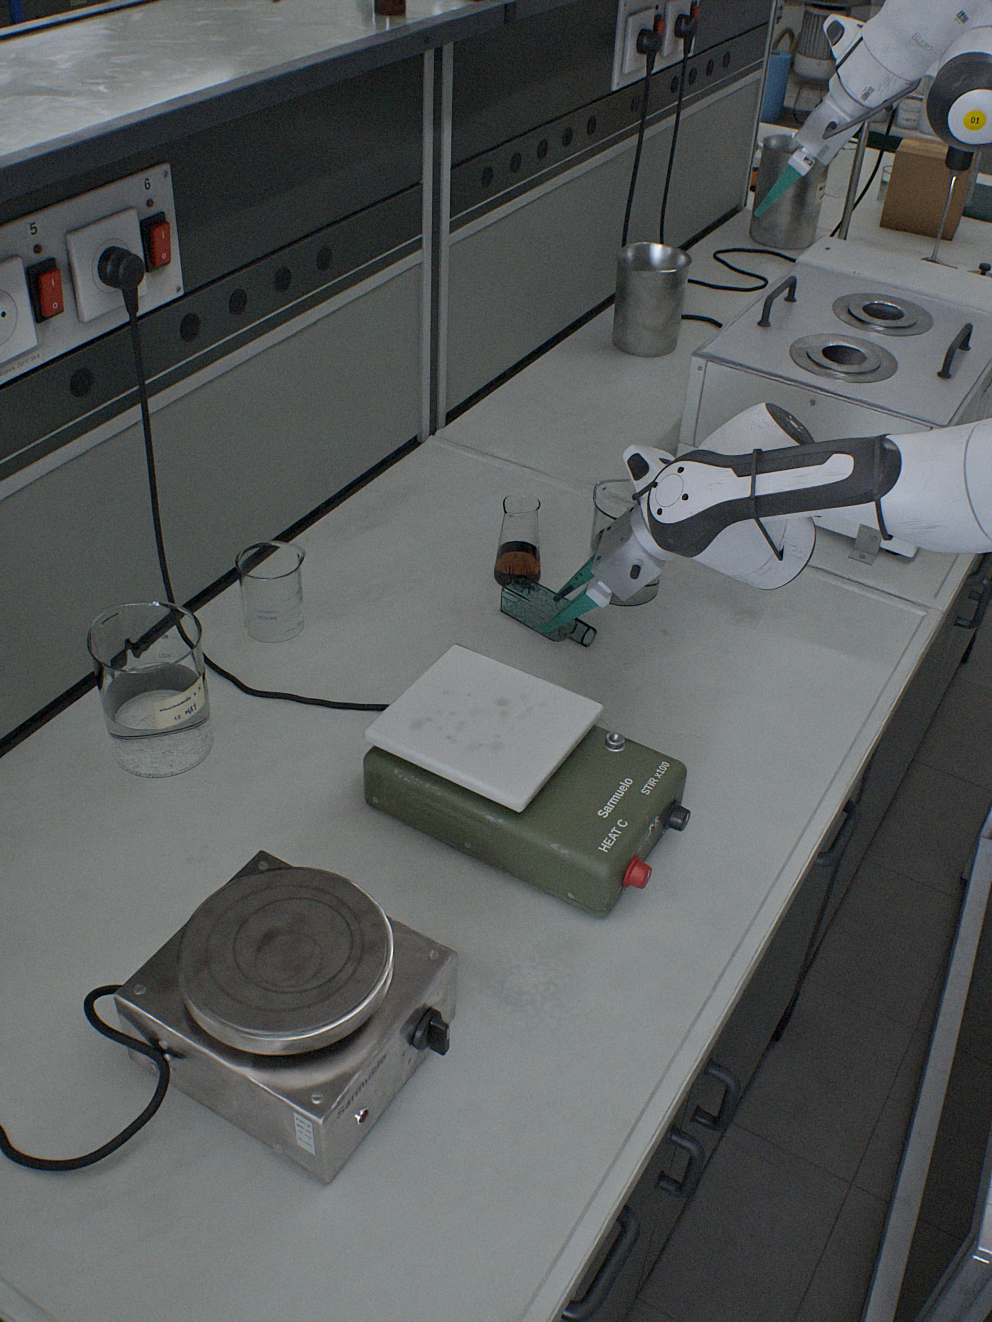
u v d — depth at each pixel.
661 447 1.824
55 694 1.324
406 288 1.630
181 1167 0.945
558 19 1.706
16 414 1.136
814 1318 1.744
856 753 1.333
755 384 1.590
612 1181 0.949
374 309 1.584
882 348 1.645
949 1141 1.967
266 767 1.283
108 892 1.148
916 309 1.751
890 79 1.366
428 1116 0.989
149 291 1.218
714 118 2.324
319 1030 0.898
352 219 1.470
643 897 1.172
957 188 2.476
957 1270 1.102
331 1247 0.903
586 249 2.053
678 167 2.260
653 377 1.997
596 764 1.196
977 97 1.268
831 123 1.410
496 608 1.508
